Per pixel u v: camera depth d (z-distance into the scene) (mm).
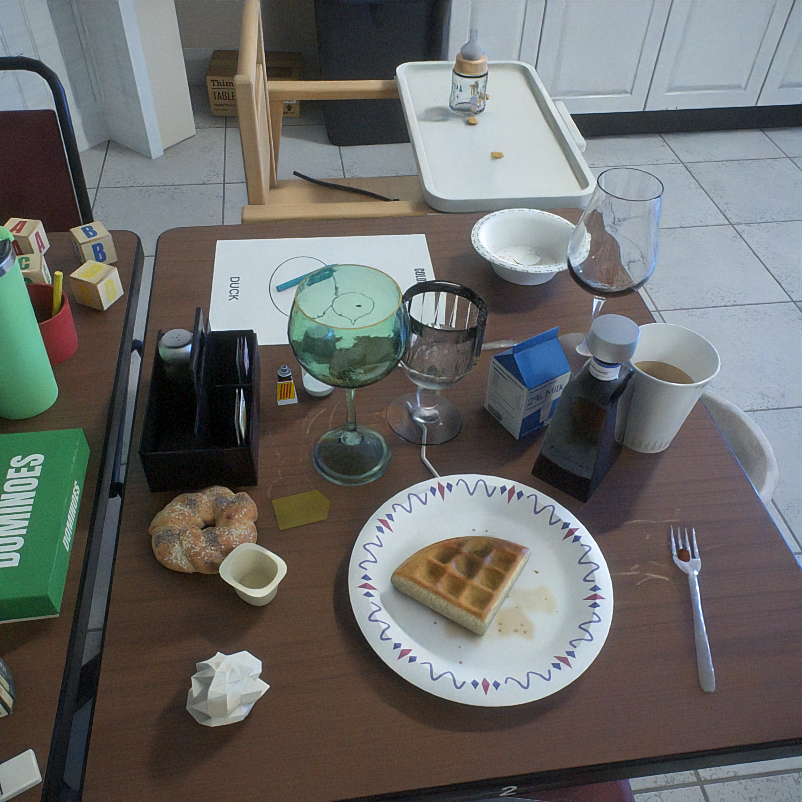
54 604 627
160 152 2691
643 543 717
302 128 2881
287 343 897
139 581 672
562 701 609
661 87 2733
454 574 651
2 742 575
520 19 2505
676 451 799
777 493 1726
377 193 1534
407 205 1162
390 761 573
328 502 737
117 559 687
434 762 574
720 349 2066
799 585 691
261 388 844
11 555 638
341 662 626
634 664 633
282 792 556
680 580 690
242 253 1020
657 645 645
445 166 1220
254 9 1255
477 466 776
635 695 615
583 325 938
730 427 1669
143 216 2429
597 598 652
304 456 778
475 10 2464
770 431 1859
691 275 2300
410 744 582
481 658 631
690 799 1271
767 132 2968
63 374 849
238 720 570
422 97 1393
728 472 781
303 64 3110
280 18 2990
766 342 2093
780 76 2771
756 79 2766
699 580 691
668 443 793
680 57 2670
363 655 630
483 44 2540
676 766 593
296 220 1134
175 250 1021
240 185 2581
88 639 1431
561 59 2613
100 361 866
